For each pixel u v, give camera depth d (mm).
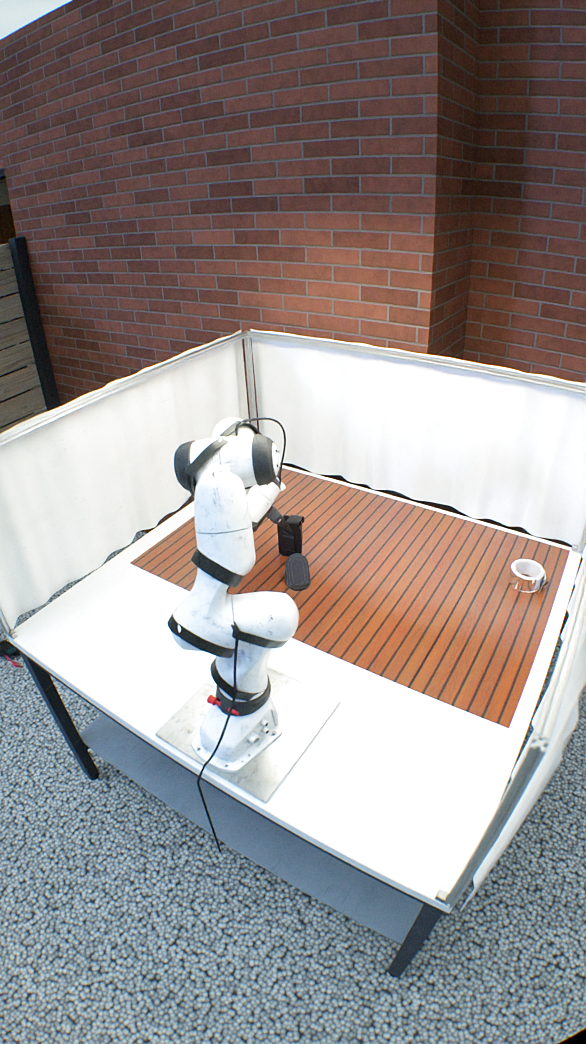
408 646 1450
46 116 2192
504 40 1450
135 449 1820
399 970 1277
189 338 2396
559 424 1614
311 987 1340
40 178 2422
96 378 2942
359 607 1591
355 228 1715
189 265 2188
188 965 1405
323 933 1485
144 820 1847
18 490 1475
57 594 2956
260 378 2210
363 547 1835
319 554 1814
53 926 1492
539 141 1579
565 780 1866
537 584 1586
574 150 1530
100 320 2685
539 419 1660
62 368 3092
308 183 1719
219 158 1849
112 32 1775
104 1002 1294
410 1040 1182
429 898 893
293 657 1441
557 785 1854
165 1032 1227
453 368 1741
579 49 1340
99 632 1544
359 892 1399
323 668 1404
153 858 1720
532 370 2023
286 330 2083
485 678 1337
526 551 1769
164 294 2349
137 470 1859
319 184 1700
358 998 1303
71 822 1830
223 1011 1284
